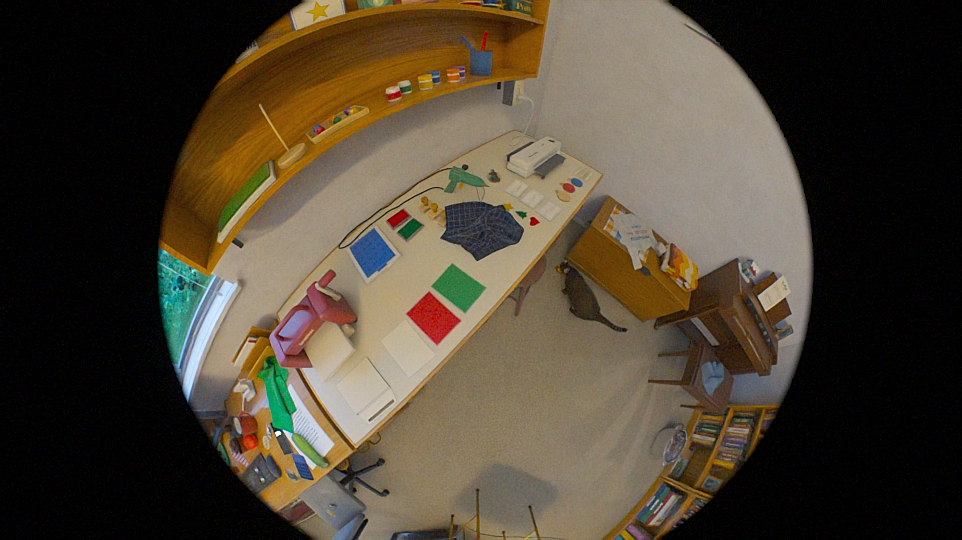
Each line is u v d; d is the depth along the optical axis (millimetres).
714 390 574
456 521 594
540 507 659
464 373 1128
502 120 902
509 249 642
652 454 758
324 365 399
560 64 714
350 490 571
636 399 1008
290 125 244
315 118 286
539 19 308
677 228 954
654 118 622
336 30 122
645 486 604
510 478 799
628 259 1027
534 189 772
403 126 543
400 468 792
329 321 412
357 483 665
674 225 962
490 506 679
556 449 892
